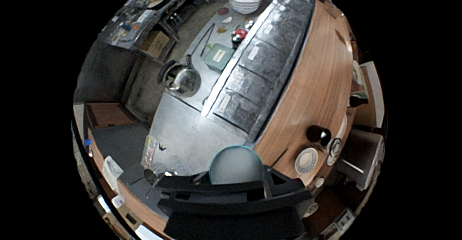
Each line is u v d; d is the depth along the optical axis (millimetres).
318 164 323
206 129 599
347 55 253
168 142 628
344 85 279
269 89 401
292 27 354
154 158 653
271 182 90
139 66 1415
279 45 375
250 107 414
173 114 606
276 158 333
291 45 369
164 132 623
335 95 291
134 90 1466
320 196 1299
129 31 565
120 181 454
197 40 549
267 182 95
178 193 74
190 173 637
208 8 1219
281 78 385
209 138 603
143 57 1365
